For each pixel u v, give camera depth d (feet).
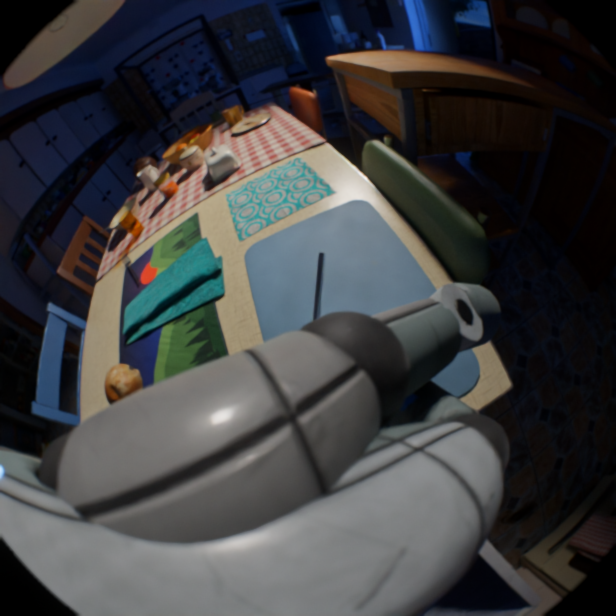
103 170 5.526
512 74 0.778
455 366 0.870
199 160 2.419
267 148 2.165
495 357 0.830
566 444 1.726
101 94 5.021
